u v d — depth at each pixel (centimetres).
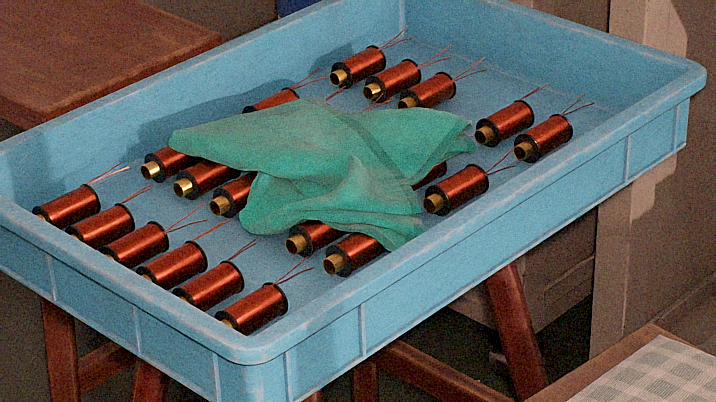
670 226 176.3
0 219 114.1
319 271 117.5
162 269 114.1
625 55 135.4
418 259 107.1
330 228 119.1
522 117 134.3
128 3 167.5
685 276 183.9
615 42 135.8
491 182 128.4
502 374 191.0
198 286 111.6
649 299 178.8
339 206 117.2
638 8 149.5
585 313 202.5
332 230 119.3
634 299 168.5
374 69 145.6
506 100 141.5
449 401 154.2
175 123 135.4
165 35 159.7
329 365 105.7
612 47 136.1
